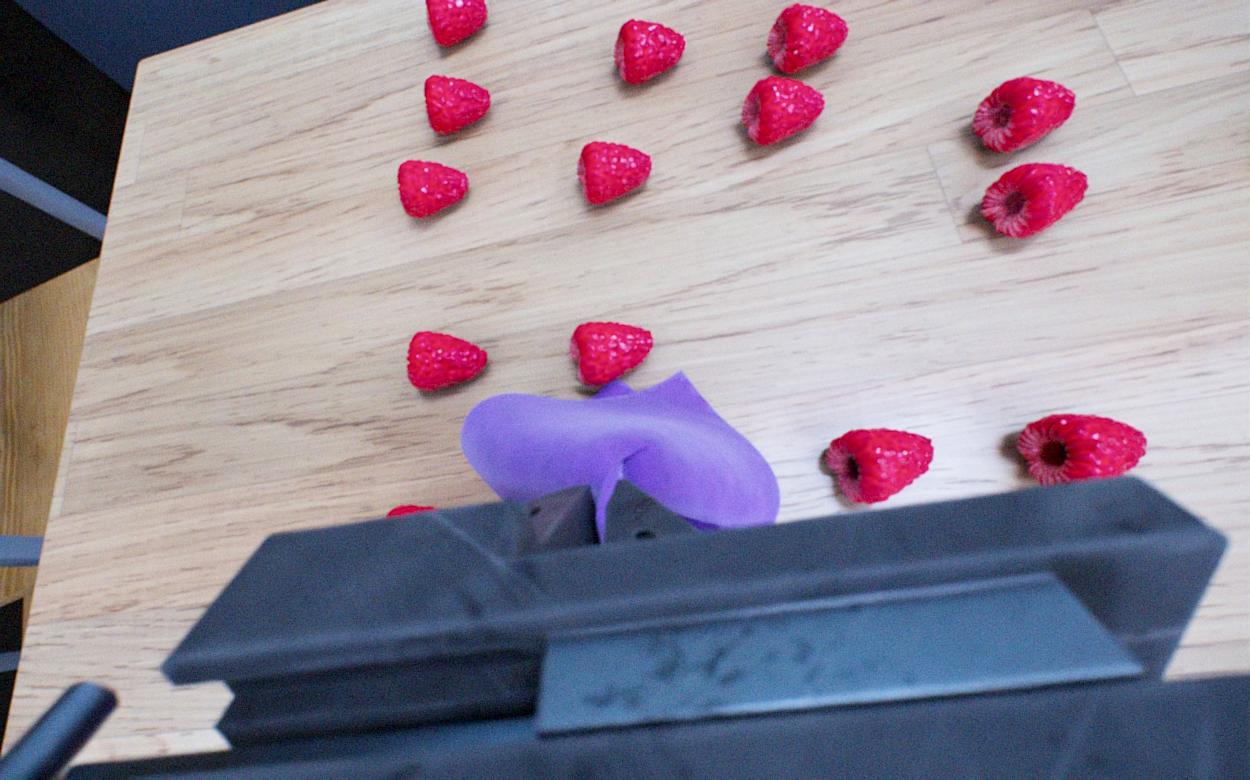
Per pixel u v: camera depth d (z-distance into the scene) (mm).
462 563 50
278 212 243
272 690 54
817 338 178
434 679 51
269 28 282
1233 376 151
